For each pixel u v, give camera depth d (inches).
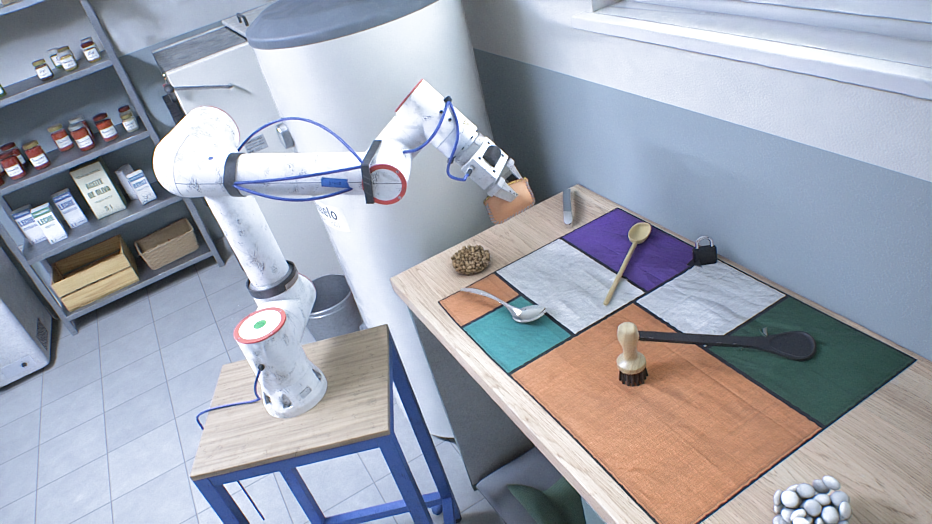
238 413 59.88
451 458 90.64
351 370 61.05
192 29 143.31
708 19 48.90
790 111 44.01
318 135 66.27
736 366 46.37
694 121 52.62
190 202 143.26
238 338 54.70
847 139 41.13
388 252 72.84
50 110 136.88
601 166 67.59
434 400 86.04
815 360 45.06
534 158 79.75
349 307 112.17
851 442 39.36
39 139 138.07
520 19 68.33
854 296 46.27
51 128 132.92
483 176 48.41
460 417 78.44
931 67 34.59
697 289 53.99
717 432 42.29
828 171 43.49
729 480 39.31
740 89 46.96
